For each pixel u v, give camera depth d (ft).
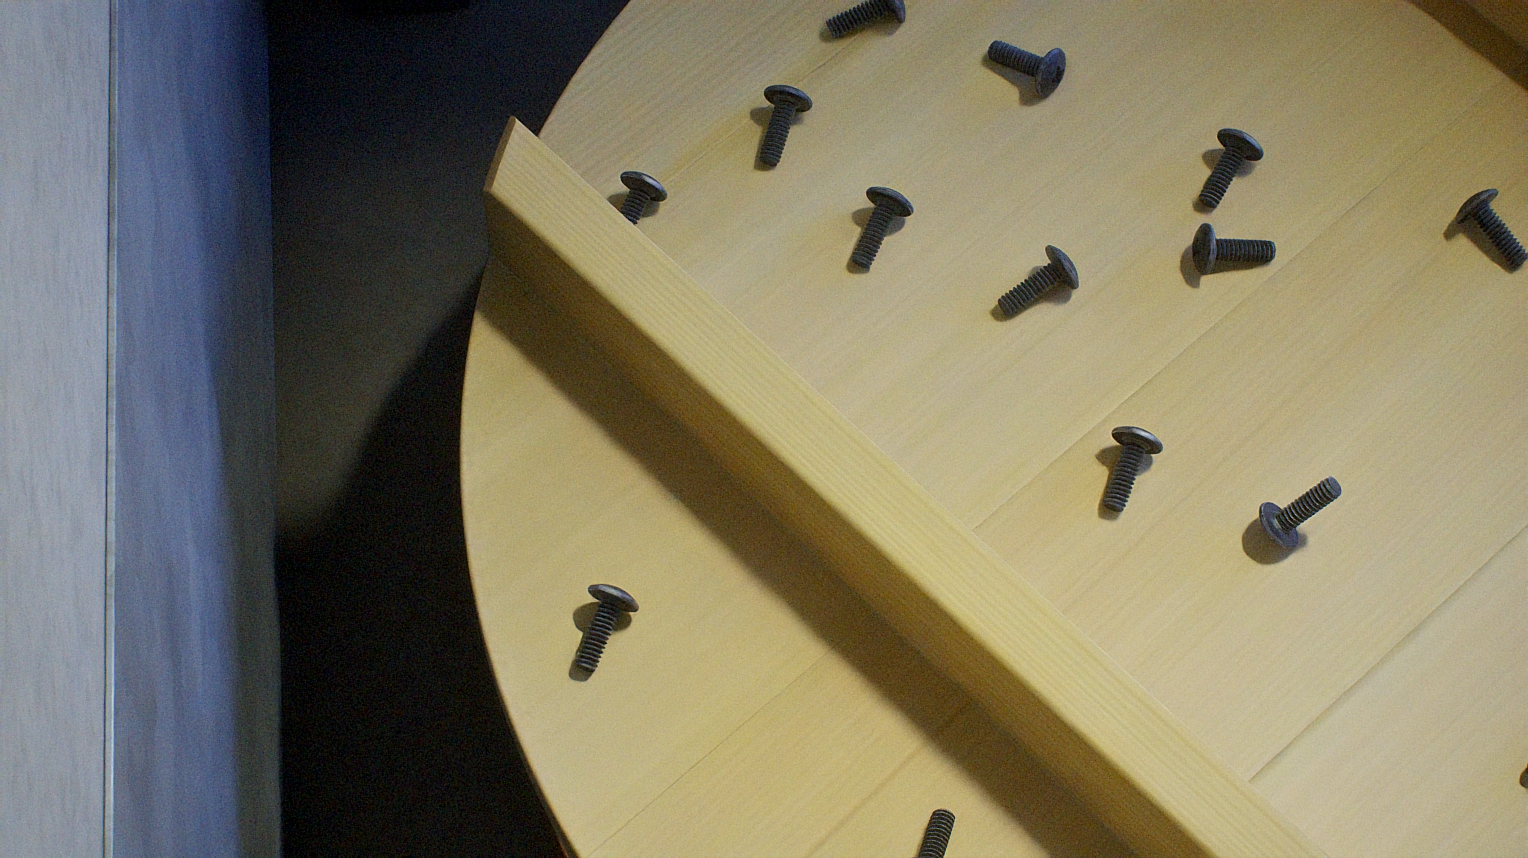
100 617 2.277
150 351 2.580
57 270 2.210
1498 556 2.903
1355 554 2.905
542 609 2.885
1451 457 2.952
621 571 2.902
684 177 3.104
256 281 3.414
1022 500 2.934
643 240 2.943
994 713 2.817
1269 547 2.909
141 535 2.454
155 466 2.558
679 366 2.882
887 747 2.818
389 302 3.571
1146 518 2.924
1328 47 3.172
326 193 3.640
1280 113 3.135
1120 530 2.919
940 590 2.771
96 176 2.416
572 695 2.844
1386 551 2.907
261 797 3.097
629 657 2.861
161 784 2.457
